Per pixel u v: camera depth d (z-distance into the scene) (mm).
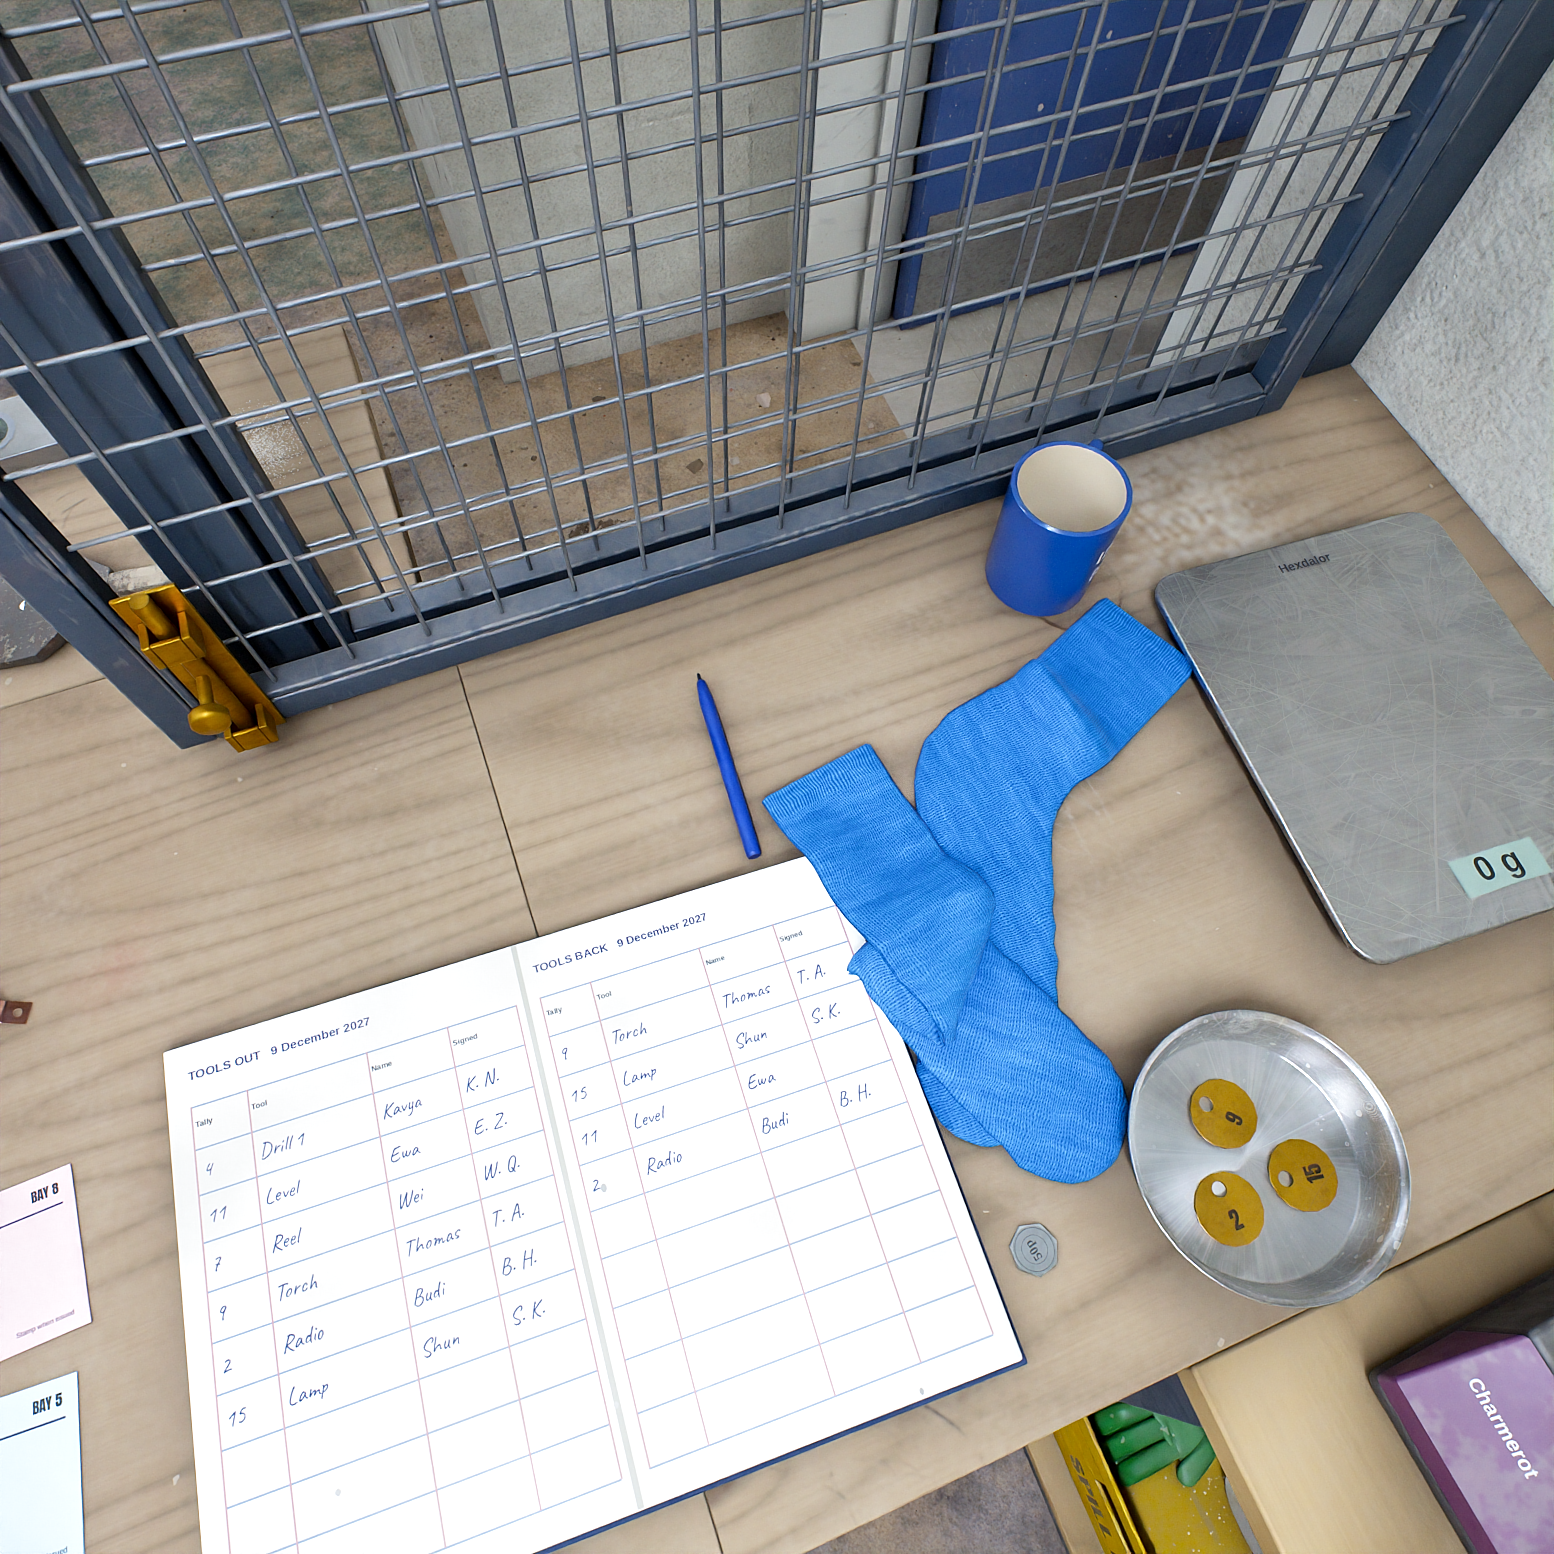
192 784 688
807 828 668
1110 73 1806
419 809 683
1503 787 670
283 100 2450
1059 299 2208
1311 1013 636
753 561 729
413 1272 552
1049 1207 586
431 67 1540
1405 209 725
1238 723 687
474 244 1801
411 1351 536
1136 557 781
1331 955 651
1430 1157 601
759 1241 561
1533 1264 596
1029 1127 592
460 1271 552
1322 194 849
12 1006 622
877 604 759
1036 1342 557
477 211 1753
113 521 779
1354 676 704
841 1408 529
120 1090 605
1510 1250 599
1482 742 684
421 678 726
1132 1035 628
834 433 2038
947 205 1919
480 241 1801
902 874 650
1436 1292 589
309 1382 530
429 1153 577
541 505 1950
